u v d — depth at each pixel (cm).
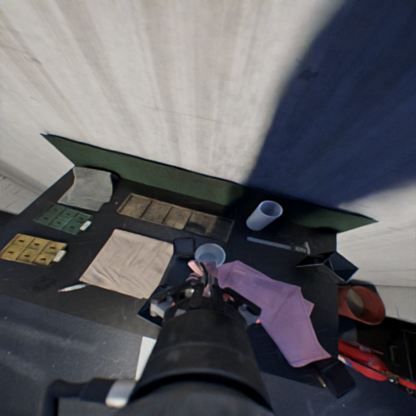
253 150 29.9
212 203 50.0
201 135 29.8
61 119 35.6
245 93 21.6
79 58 22.9
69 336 93.2
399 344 85.9
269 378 93.2
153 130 31.7
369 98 18.8
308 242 46.9
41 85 28.8
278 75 19.0
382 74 16.7
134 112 29.0
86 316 33.6
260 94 21.2
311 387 93.2
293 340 35.0
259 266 42.2
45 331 93.2
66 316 97.4
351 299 100.3
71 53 22.6
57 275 36.6
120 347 93.1
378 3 13.1
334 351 35.0
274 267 42.4
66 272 37.1
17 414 77.8
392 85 17.3
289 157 29.3
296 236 47.4
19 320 94.4
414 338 106.8
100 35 19.8
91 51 21.7
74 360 88.7
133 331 33.2
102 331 95.7
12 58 25.5
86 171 46.0
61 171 63.3
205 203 49.7
